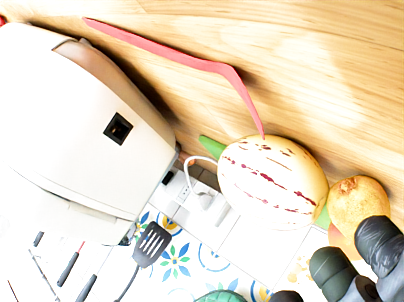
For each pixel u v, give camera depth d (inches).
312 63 5.22
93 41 12.02
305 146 9.15
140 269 28.00
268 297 21.51
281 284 21.56
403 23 3.07
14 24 14.00
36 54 11.14
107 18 8.81
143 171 14.83
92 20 9.42
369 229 2.96
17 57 11.65
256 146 8.73
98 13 8.79
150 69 11.30
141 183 15.14
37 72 10.61
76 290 30.73
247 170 8.48
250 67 6.82
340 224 7.91
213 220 25.38
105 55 11.76
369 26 3.54
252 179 8.34
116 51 11.57
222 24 5.81
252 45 5.91
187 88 10.90
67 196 11.30
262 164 8.30
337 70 4.92
